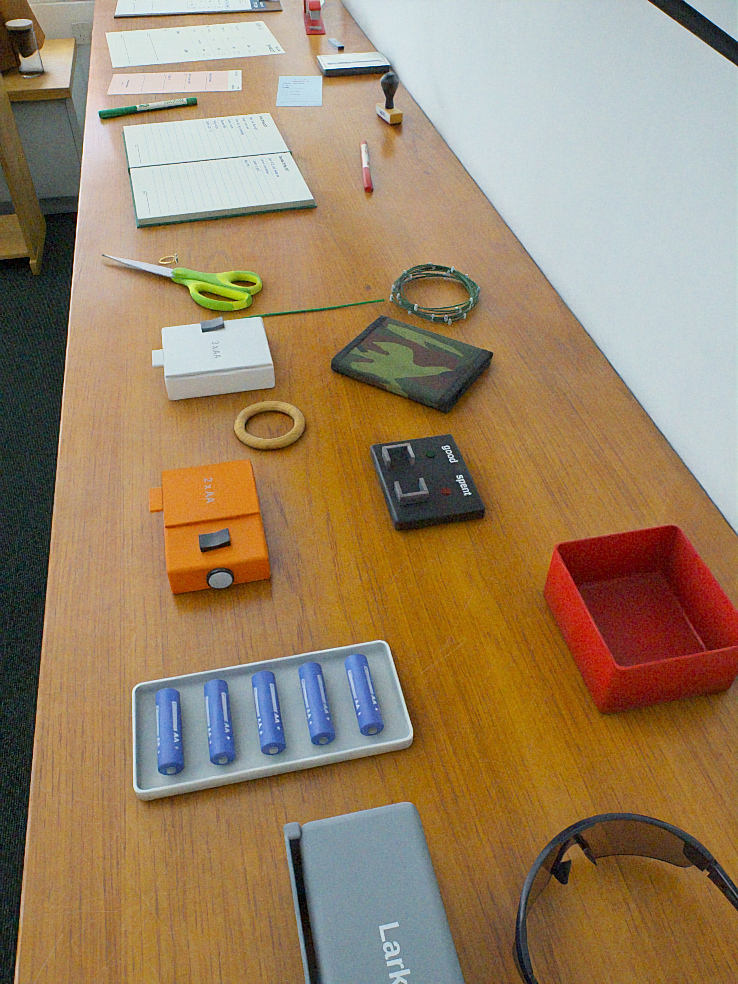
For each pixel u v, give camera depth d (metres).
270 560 0.586
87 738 0.485
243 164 1.064
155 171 1.047
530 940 0.406
